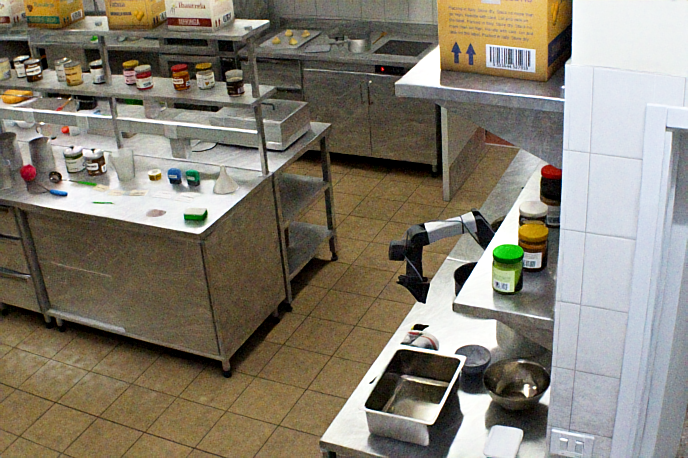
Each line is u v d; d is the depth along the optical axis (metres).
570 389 2.242
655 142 1.828
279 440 4.137
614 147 1.889
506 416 2.822
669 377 2.371
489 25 2.053
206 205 4.350
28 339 5.026
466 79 2.099
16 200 4.593
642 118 1.829
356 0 6.827
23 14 4.912
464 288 2.405
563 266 2.084
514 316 2.288
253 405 4.381
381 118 6.429
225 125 4.930
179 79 4.565
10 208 4.652
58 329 5.075
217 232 4.231
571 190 1.983
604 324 2.108
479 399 2.910
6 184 4.729
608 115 1.861
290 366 4.647
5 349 4.947
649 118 1.809
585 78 1.845
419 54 6.242
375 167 6.773
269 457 4.036
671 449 3.100
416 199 6.247
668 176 1.871
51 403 4.480
